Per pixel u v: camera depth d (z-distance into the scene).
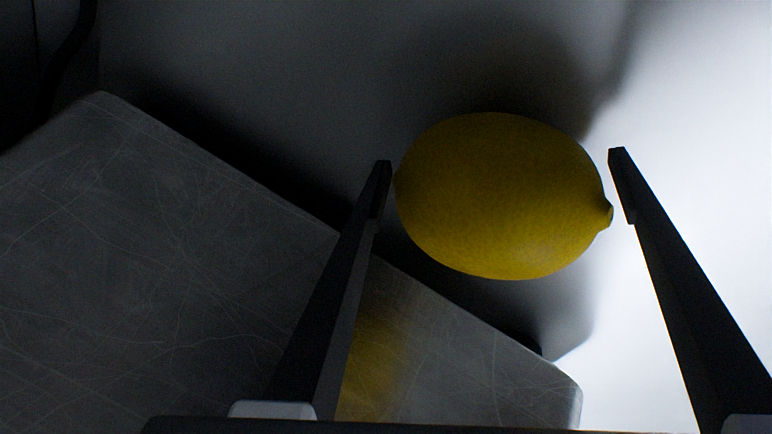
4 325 0.181
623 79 0.177
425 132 0.189
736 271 0.206
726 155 0.180
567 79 0.184
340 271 0.144
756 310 0.214
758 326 0.218
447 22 0.187
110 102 0.243
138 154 0.234
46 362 0.179
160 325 0.199
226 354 0.201
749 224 0.192
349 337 0.139
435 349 0.233
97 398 0.179
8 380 0.173
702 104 0.172
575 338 0.263
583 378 0.280
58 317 0.188
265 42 0.221
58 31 0.263
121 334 0.192
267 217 0.240
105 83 0.275
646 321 0.239
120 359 0.188
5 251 0.194
